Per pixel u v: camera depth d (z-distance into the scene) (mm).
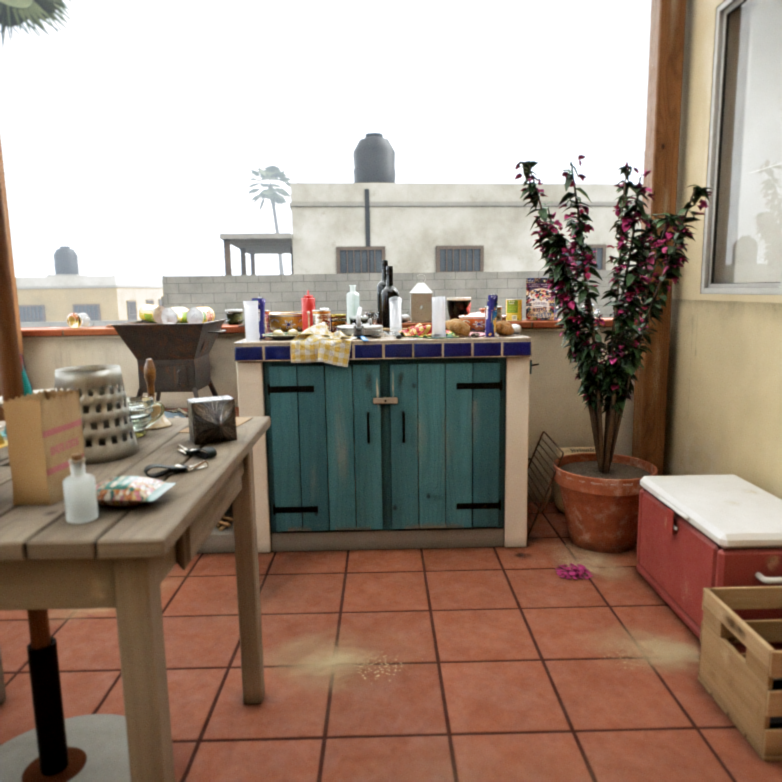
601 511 2453
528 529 2771
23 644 1925
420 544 2580
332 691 1678
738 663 1501
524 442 2513
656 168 2738
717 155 2528
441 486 2528
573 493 2505
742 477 2355
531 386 3039
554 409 3057
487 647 1869
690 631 1938
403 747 1467
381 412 2501
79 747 1359
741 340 2345
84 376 1169
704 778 1361
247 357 2417
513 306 3004
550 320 3036
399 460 2510
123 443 1214
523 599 2153
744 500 2012
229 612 2097
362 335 2501
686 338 2770
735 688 1516
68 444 1000
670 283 2812
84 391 1170
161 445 1328
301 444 2493
